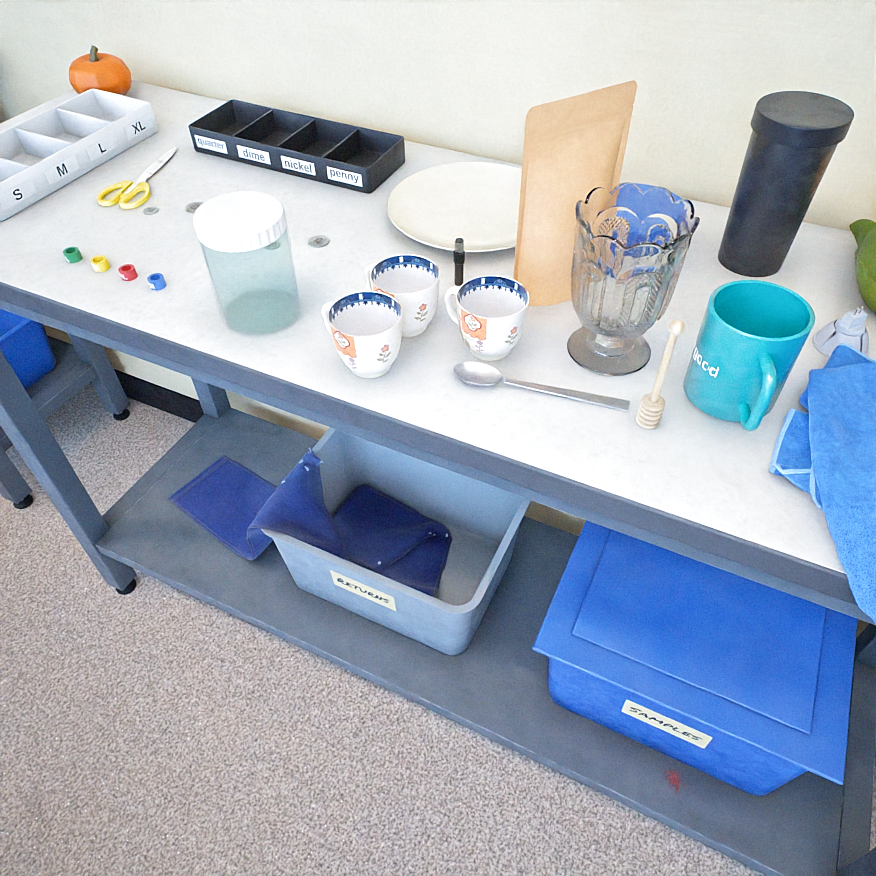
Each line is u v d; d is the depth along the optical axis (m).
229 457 1.543
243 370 0.689
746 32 0.773
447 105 0.977
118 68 1.083
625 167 0.925
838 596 0.538
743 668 0.984
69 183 0.935
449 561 1.351
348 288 0.773
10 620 1.506
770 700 0.954
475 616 1.165
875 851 0.914
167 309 0.750
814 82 0.776
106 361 1.781
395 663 1.217
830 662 0.995
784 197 0.706
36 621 1.504
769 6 0.749
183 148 1.002
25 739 1.339
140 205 0.896
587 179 0.677
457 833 1.221
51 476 1.244
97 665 1.435
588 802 1.252
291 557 1.215
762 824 1.047
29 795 1.274
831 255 0.803
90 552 1.426
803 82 0.780
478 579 1.323
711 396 0.617
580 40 0.849
